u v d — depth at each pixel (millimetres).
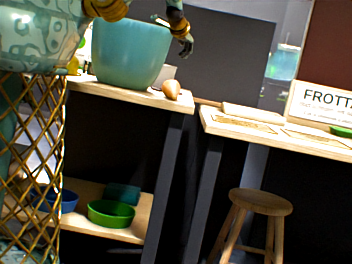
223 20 2421
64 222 1863
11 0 1231
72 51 1424
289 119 2423
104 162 2510
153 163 2509
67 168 2515
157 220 1818
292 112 2414
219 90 2468
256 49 2439
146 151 2500
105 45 1775
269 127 1983
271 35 2429
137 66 1785
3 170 1374
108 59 1781
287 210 1989
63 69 1413
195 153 2403
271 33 2428
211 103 2465
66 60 1420
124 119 2479
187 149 2498
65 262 2050
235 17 2419
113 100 2466
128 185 2361
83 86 1728
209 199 1806
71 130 2488
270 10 4894
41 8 1265
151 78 1851
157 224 1820
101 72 1818
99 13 1386
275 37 4929
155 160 2506
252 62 2448
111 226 1897
